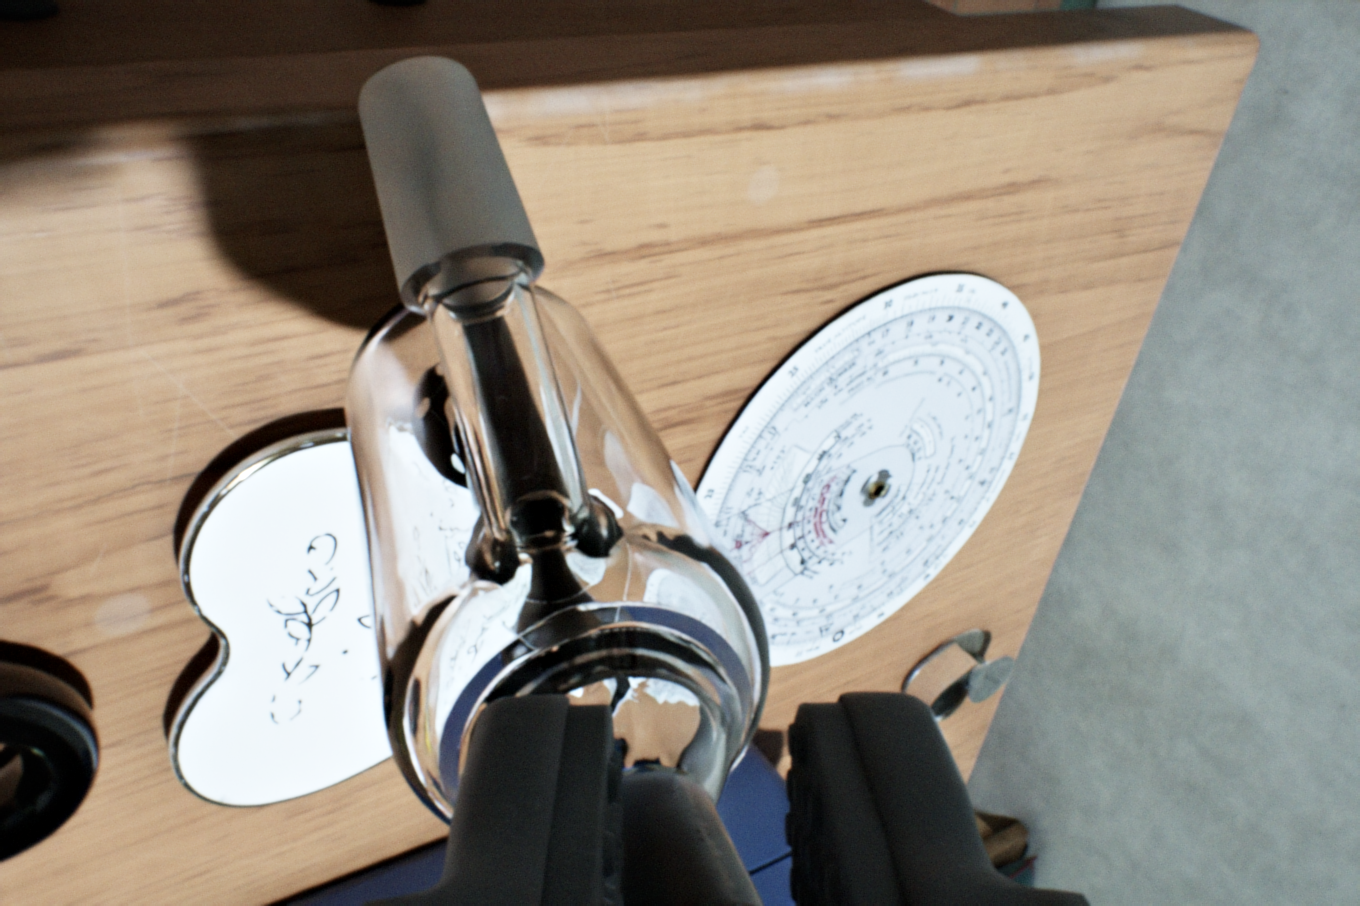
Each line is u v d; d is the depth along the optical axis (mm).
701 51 287
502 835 76
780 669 428
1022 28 348
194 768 278
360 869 352
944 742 88
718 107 274
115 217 211
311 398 254
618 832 87
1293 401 1652
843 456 371
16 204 200
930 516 421
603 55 274
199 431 243
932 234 344
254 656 273
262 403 248
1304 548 1688
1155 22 378
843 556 403
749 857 379
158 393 233
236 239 226
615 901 80
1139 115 370
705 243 295
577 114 254
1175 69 368
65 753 239
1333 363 1594
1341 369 1587
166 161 211
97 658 259
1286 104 1565
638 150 268
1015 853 2273
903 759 83
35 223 204
